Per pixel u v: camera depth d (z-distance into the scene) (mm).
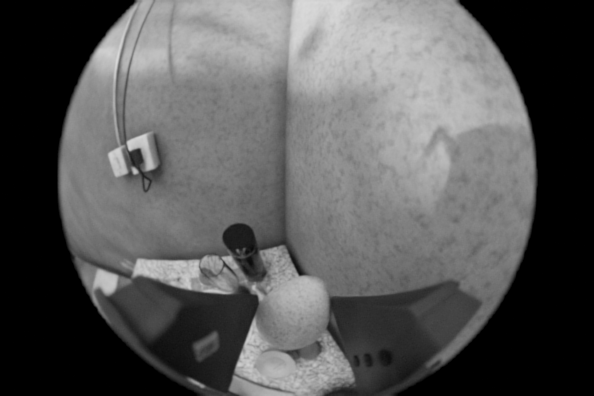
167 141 219
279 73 253
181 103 198
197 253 402
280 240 532
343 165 154
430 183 64
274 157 353
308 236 292
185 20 82
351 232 153
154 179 234
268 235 489
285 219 479
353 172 140
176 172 260
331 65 130
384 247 105
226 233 246
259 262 287
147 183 226
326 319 60
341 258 177
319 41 132
